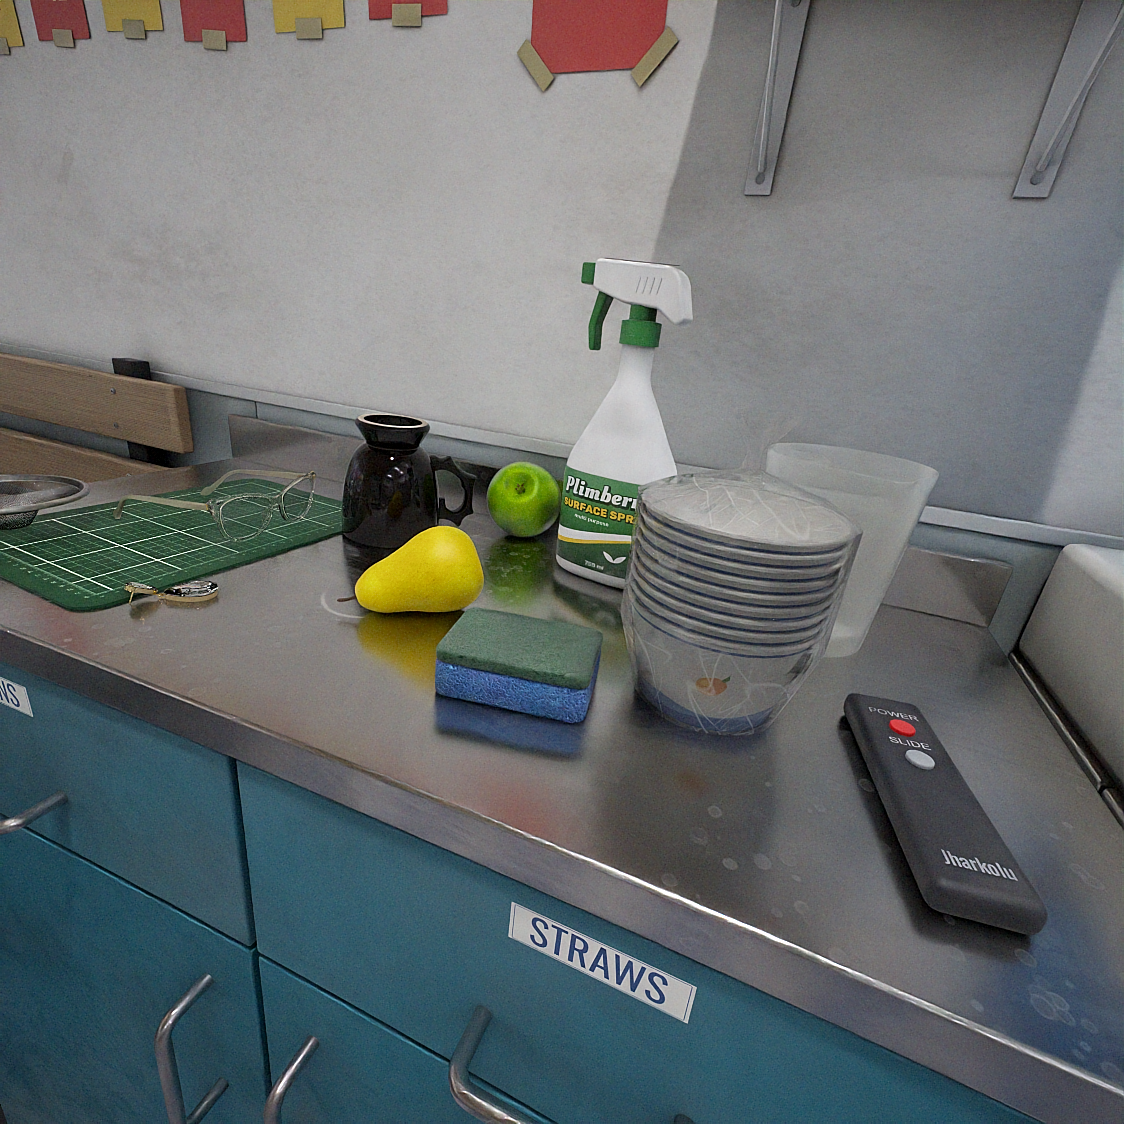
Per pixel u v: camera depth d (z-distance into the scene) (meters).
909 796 0.292
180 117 0.714
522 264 0.615
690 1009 0.263
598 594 0.519
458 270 0.643
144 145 0.745
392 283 0.677
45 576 0.445
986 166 0.461
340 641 0.404
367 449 0.555
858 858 0.274
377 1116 0.401
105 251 0.824
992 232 0.471
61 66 0.754
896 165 0.480
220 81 0.680
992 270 0.478
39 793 0.442
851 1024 0.230
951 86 0.455
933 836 0.269
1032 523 0.517
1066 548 0.496
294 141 0.668
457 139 0.601
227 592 0.454
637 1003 0.275
